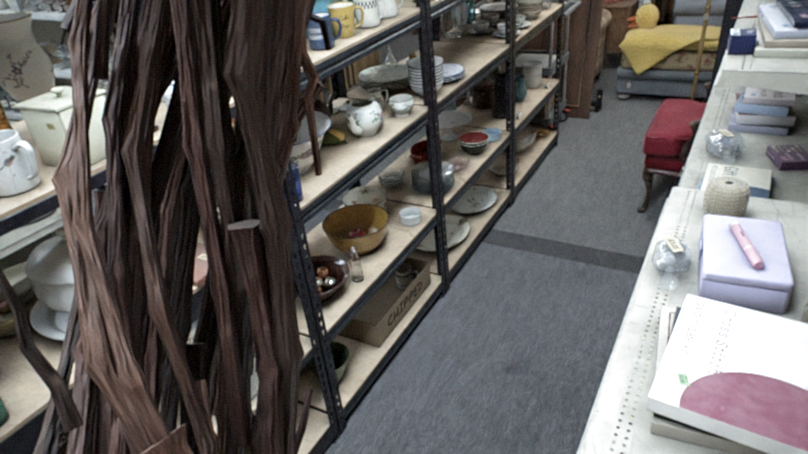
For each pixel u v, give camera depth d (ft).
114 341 0.376
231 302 0.471
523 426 7.149
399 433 7.232
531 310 8.933
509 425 7.180
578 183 12.167
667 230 3.811
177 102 0.518
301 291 6.045
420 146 10.341
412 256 9.884
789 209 3.885
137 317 0.451
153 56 0.458
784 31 3.859
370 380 7.754
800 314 3.057
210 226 0.457
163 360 0.547
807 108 6.003
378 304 8.848
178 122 0.521
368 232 8.155
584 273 9.585
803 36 3.842
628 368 2.848
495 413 7.352
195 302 4.819
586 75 14.667
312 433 6.949
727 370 2.529
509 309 9.000
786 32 3.859
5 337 4.484
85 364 0.393
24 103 3.787
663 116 10.855
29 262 4.255
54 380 0.425
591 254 10.012
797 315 3.053
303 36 0.445
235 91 0.402
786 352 2.587
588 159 13.052
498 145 10.416
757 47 3.942
